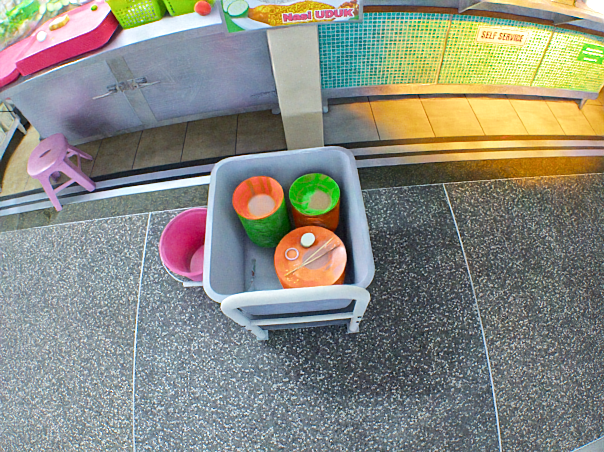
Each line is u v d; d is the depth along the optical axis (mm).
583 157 1578
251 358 1235
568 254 1319
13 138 2057
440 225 1445
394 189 1550
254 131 1785
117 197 1651
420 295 1306
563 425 969
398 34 1348
